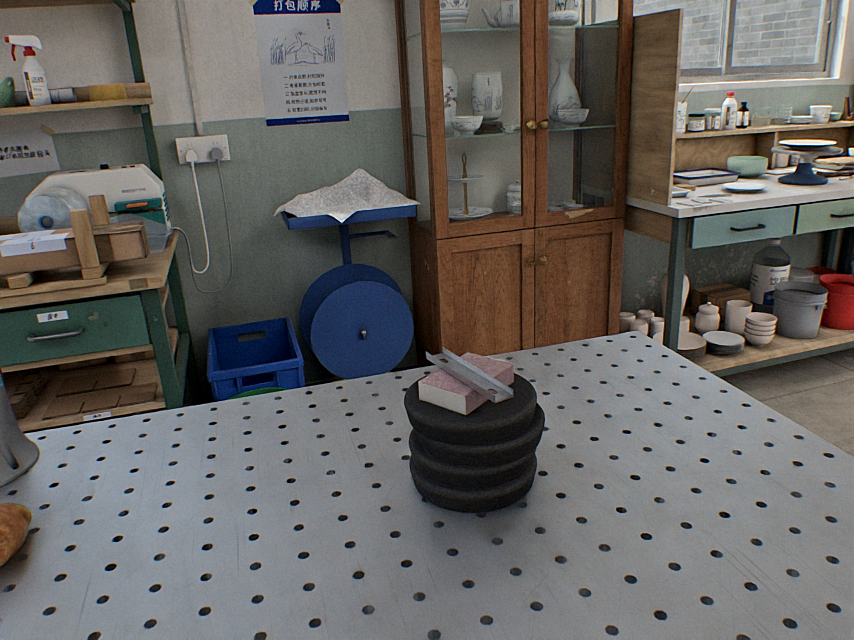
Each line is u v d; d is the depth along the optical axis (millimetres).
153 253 1898
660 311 3066
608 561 658
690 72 2823
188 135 2211
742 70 2863
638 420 924
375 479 821
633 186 2335
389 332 2346
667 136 2110
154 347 1715
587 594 626
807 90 2924
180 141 2178
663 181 2167
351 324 2292
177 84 2150
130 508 786
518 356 1162
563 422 931
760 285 2867
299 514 760
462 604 614
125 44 2067
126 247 1627
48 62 2017
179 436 950
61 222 1801
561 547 682
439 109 2073
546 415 953
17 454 873
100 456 906
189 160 2187
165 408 2336
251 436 940
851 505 716
